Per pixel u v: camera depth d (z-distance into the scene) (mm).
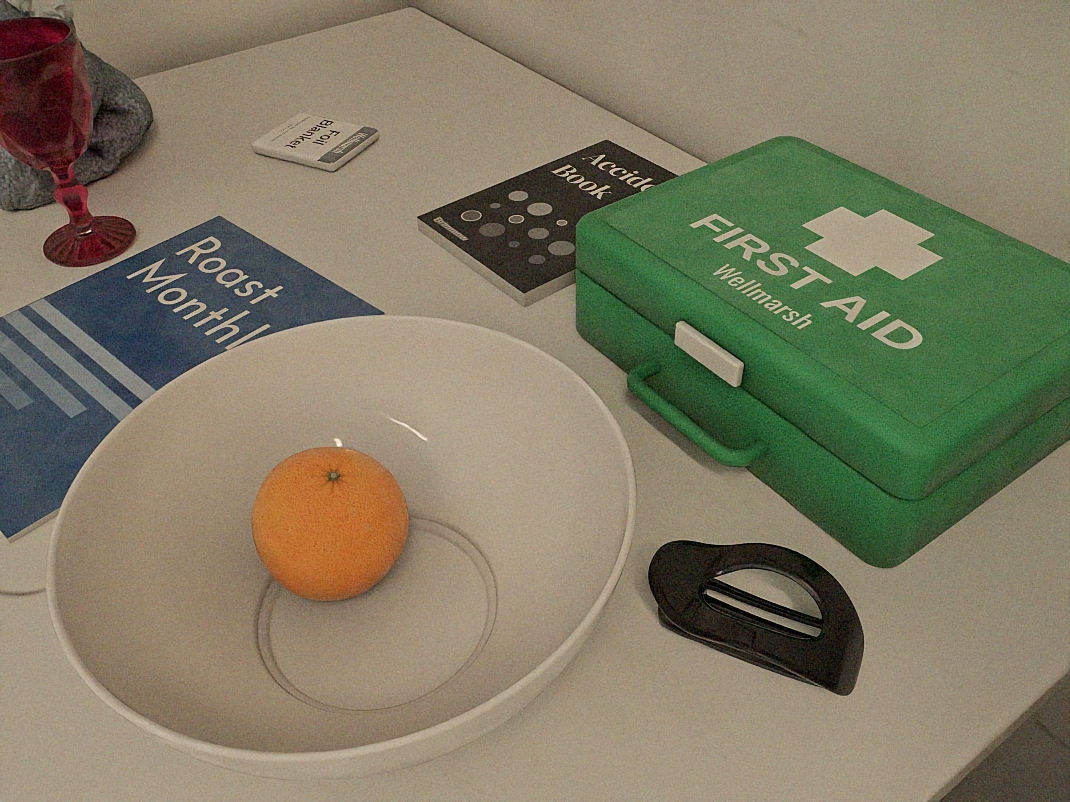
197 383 467
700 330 516
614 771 406
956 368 463
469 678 421
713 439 512
